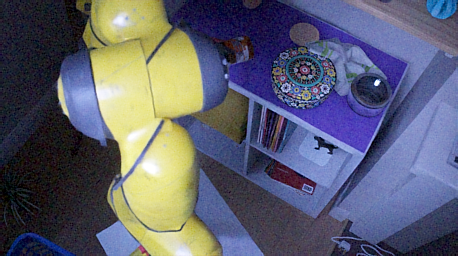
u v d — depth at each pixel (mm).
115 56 479
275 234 1846
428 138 867
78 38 1492
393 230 1523
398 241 1676
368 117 1234
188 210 602
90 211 1891
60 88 479
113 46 495
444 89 879
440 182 833
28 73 1847
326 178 1540
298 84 1195
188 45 508
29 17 1679
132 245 1065
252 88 1279
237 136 1574
